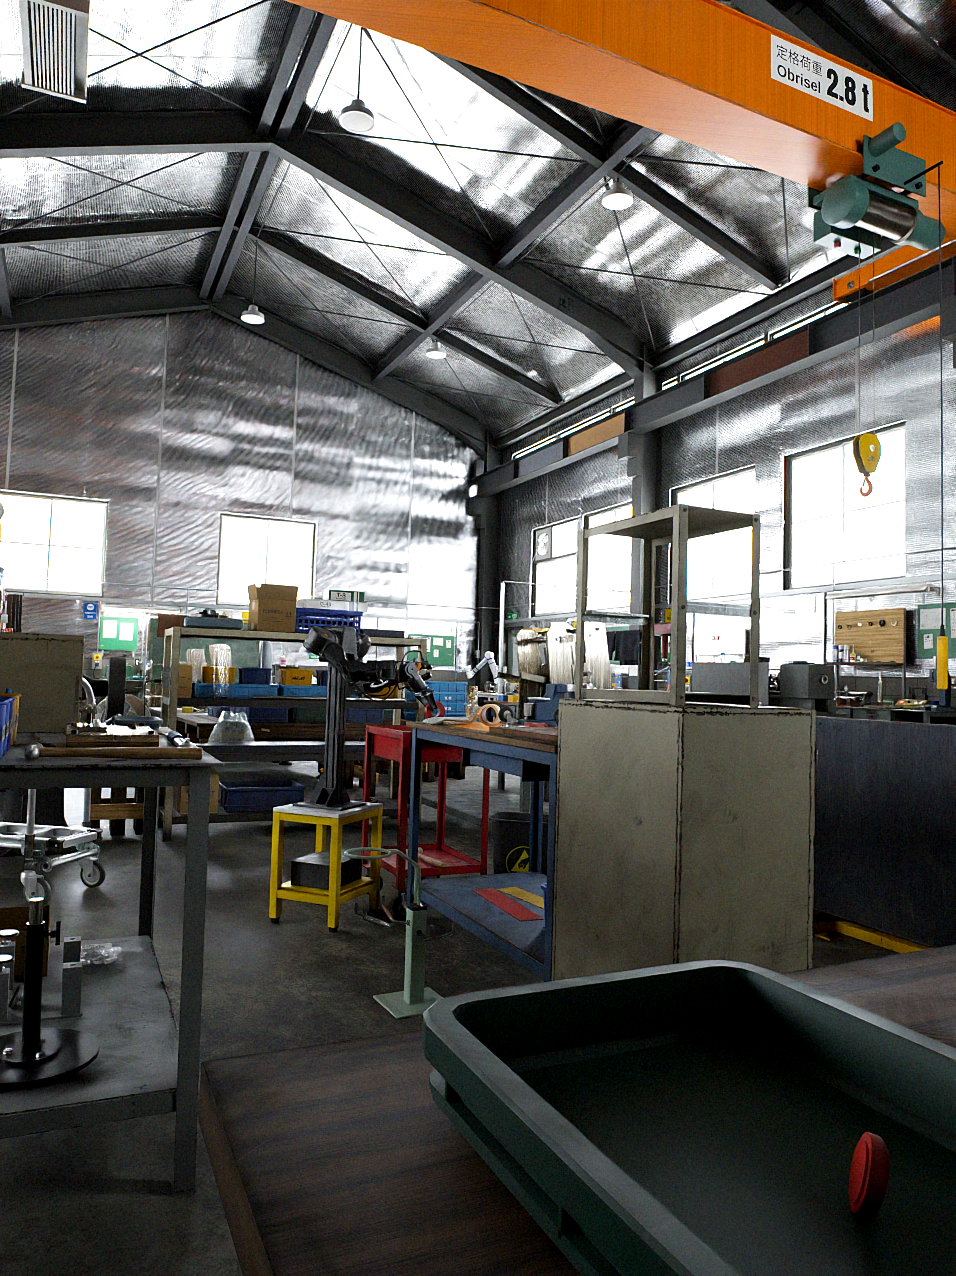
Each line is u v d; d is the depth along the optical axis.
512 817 4.322
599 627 5.163
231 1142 0.412
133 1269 1.470
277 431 17.092
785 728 2.108
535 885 3.522
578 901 2.335
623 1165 0.381
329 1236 0.345
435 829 5.950
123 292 15.773
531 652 5.385
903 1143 0.404
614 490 14.865
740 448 12.058
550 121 9.854
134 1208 1.642
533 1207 0.346
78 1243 1.531
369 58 9.948
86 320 15.593
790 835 2.103
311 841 5.382
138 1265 1.481
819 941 3.553
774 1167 0.382
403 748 3.707
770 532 11.455
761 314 11.576
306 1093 0.464
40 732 2.343
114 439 15.811
